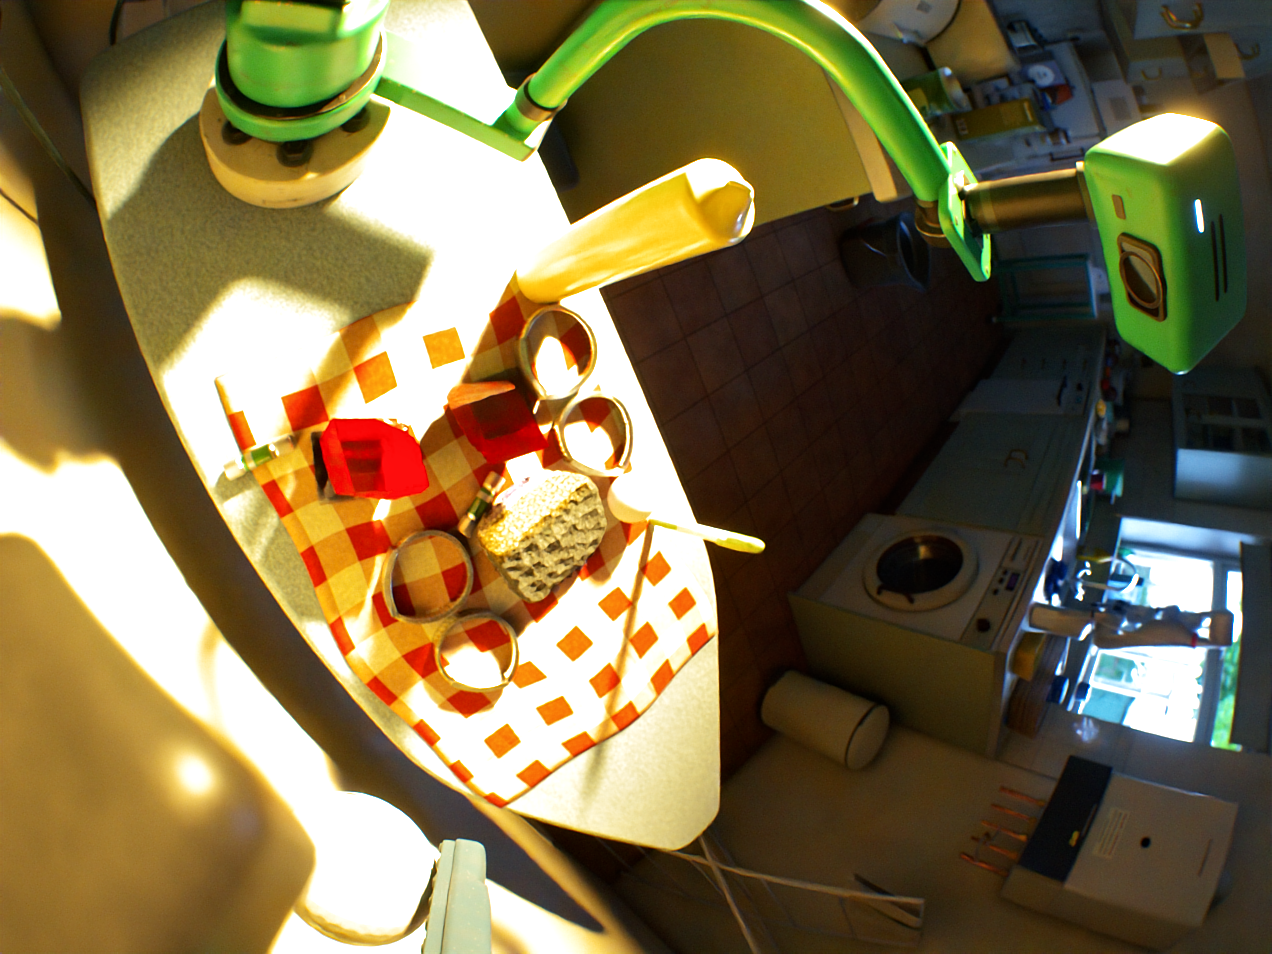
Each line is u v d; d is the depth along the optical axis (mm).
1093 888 662
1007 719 1421
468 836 608
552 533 394
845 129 644
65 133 245
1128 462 2257
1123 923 555
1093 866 716
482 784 417
